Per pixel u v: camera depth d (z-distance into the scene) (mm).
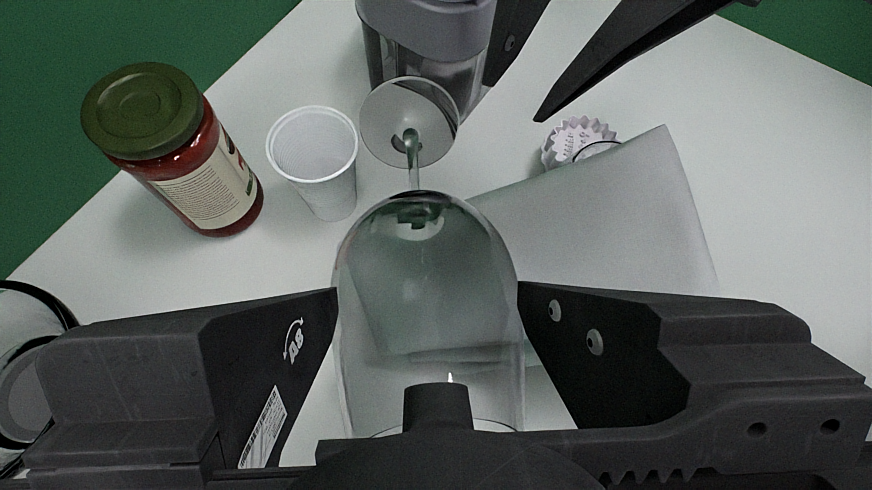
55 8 312
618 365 95
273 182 434
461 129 468
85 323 376
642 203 228
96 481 76
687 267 229
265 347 102
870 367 400
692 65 518
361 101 474
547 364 132
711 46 530
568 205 243
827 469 74
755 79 515
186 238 408
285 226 418
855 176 474
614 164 227
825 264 435
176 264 399
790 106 504
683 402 73
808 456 73
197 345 77
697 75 513
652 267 236
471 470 51
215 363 82
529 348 302
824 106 507
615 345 95
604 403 102
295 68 485
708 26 542
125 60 376
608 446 70
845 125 498
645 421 86
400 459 52
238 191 363
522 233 262
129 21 361
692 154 473
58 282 388
